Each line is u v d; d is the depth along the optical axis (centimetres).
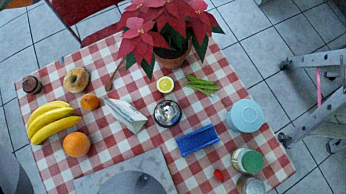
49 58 145.3
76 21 87.9
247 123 59.6
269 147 67.2
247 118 58.8
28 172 118.3
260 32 171.6
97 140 62.3
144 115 66.4
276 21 177.4
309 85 160.3
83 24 157.3
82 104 61.3
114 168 59.3
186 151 63.6
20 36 148.5
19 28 150.6
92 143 61.9
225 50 162.5
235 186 62.2
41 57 144.9
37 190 115.6
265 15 178.2
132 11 51.1
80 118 61.1
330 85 162.6
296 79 160.8
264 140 67.8
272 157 66.2
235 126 59.9
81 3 82.6
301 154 141.7
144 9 51.1
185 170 62.3
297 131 126.4
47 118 54.6
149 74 53.2
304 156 141.4
